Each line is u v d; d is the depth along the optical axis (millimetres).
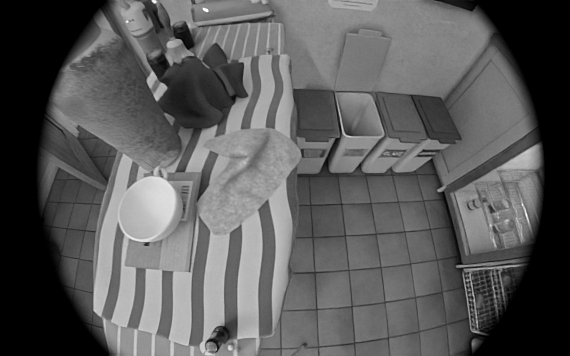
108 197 345
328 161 1362
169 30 437
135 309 269
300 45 888
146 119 272
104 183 1194
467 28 731
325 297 1043
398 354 904
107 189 352
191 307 279
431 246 1161
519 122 687
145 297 279
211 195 333
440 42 824
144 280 290
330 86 1122
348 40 819
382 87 1120
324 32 828
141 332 256
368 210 1257
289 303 1028
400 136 938
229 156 383
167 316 270
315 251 1148
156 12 662
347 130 1363
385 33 817
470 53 850
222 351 255
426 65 957
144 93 252
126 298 275
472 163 990
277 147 395
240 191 355
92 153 1393
